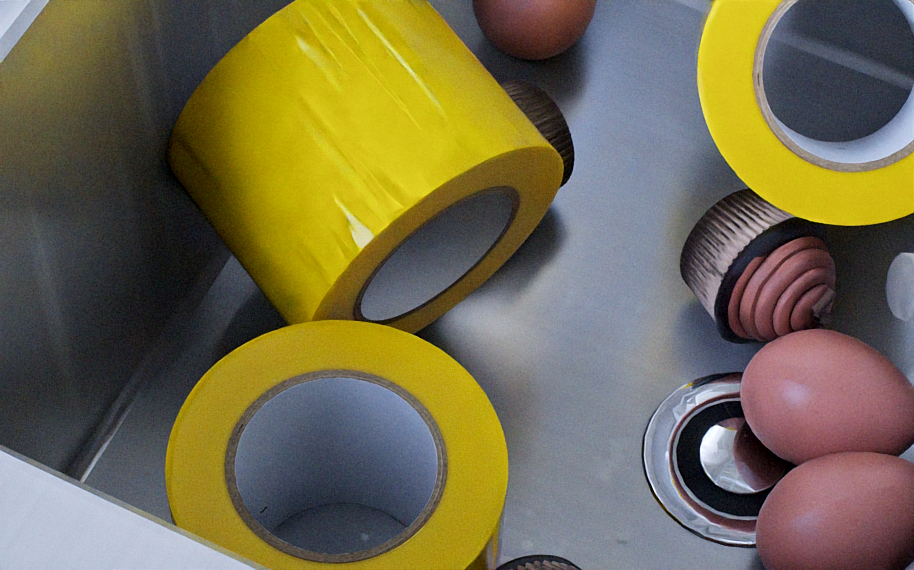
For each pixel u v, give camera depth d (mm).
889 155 952
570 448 982
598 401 996
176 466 858
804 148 959
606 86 1095
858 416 934
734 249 975
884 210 956
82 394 950
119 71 871
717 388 999
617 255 1040
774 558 916
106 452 976
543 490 971
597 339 1014
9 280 847
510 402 995
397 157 875
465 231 967
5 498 679
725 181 1065
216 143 906
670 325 1019
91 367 948
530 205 952
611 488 972
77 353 930
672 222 1051
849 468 913
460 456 864
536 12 1056
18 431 903
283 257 895
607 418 991
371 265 891
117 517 677
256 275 920
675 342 1014
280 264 898
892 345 1016
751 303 974
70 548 670
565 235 1045
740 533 959
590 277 1033
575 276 1033
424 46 907
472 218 964
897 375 946
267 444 899
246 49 899
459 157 877
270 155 891
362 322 897
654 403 996
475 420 873
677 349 1012
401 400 879
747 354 1011
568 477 974
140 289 967
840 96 1095
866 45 1098
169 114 930
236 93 898
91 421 969
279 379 881
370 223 871
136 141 909
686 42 1112
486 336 1013
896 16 1075
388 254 893
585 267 1036
